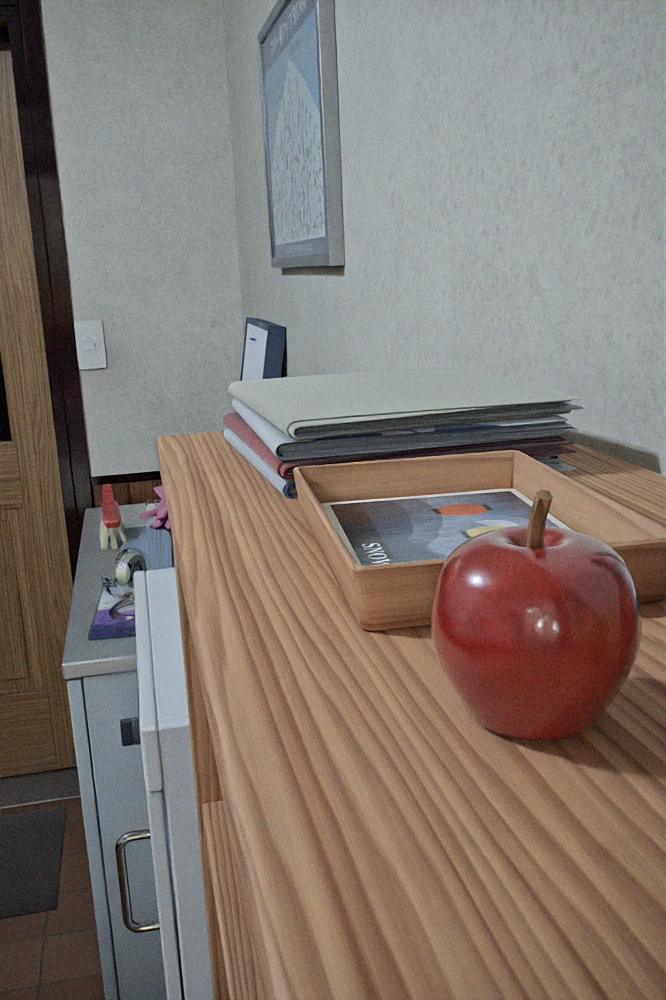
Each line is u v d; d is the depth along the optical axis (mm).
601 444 615
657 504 471
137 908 1423
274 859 204
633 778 229
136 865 1407
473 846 205
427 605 325
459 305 852
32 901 2208
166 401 2450
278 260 1672
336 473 479
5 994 1931
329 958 174
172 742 835
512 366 747
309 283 1528
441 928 181
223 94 2312
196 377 2453
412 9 903
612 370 592
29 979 1969
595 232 597
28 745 2749
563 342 655
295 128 1442
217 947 825
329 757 245
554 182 646
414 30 903
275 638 325
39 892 2239
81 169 2283
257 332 1943
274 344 1792
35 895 2229
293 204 1519
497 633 232
